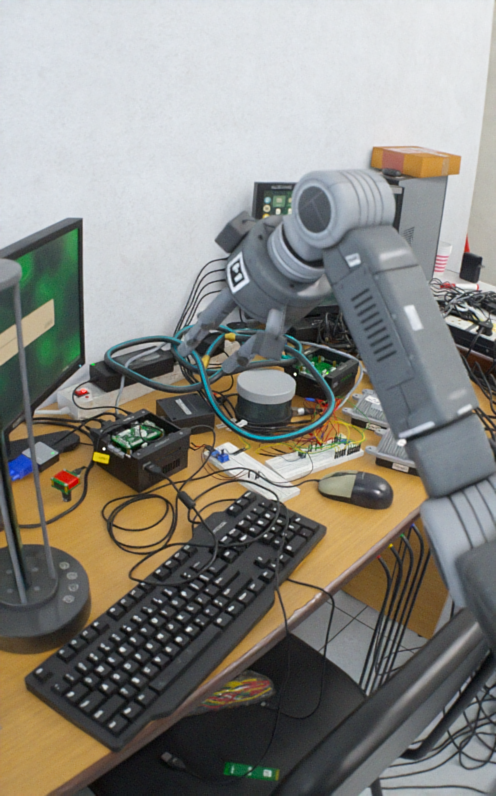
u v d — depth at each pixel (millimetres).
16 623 692
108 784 830
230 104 1266
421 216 1744
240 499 944
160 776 850
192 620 748
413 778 1299
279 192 1364
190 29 1107
